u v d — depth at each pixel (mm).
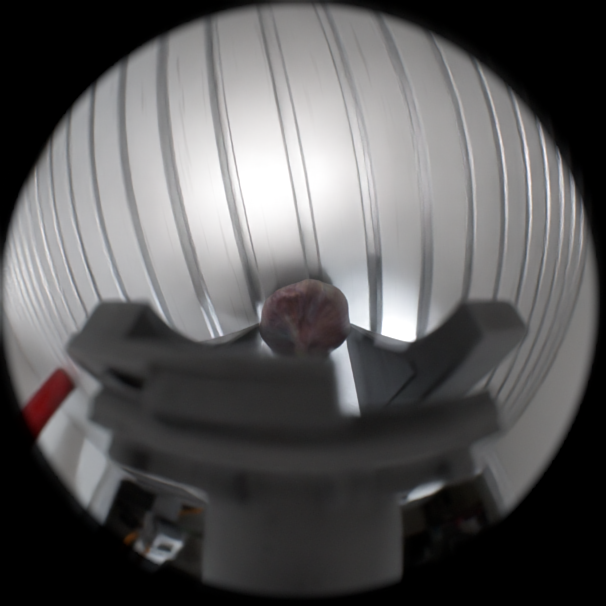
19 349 217
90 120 84
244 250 148
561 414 146
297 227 132
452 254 135
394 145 106
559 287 139
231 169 126
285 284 148
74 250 134
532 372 200
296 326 112
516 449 240
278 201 125
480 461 312
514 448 248
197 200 124
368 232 143
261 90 93
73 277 151
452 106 93
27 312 171
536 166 91
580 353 130
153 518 228
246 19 60
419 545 3124
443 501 2235
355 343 125
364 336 108
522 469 197
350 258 139
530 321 160
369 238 145
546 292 143
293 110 100
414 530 1424
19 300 162
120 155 105
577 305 142
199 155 111
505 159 97
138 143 102
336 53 84
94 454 361
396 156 110
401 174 114
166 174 115
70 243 131
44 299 158
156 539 183
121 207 122
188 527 741
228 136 115
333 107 98
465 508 1507
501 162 101
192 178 117
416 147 114
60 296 156
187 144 107
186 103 93
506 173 102
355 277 145
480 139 94
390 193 120
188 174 116
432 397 52
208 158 112
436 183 114
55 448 230
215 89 98
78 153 95
